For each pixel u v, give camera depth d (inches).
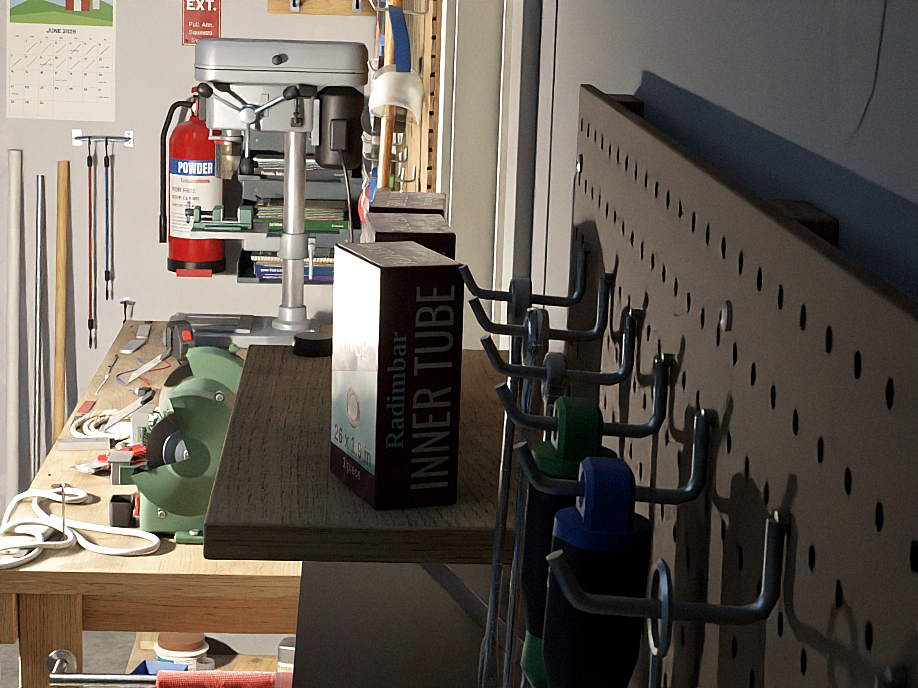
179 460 110.84
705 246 23.07
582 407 25.16
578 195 35.90
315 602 48.55
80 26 196.92
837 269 16.83
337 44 164.73
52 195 200.56
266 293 203.92
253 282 194.27
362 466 39.40
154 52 197.95
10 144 199.20
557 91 49.21
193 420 109.93
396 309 38.07
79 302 203.09
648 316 27.29
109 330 203.89
